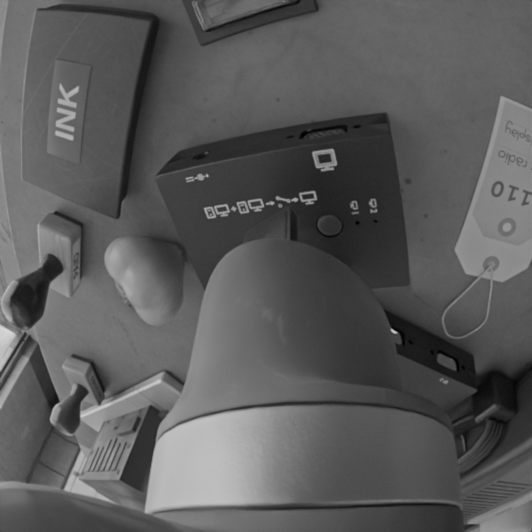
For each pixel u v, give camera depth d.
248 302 0.094
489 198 0.157
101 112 0.153
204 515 0.058
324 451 0.062
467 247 0.175
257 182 0.149
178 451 0.073
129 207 0.204
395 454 0.063
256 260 0.105
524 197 0.151
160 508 0.066
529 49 0.110
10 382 1.957
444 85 0.133
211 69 0.150
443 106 0.139
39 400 2.364
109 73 0.141
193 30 0.140
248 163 0.145
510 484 0.198
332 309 0.097
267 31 0.136
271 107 0.157
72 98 0.150
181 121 0.168
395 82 0.138
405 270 0.160
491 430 0.198
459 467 0.209
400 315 0.212
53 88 0.147
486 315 0.197
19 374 2.021
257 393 0.073
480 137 0.142
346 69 0.140
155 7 0.134
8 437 1.925
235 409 0.073
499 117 0.133
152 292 0.183
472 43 0.118
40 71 0.142
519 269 0.175
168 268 0.190
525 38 0.107
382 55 0.133
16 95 0.170
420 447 0.066
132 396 0.314
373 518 0.053
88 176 0.176
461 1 0.108
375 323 0.107
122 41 0.131
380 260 0.159
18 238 0.242
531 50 0.109
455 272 0.187
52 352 0.330
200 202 0.160
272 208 0.155
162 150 0.179
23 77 0.162
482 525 0.271
